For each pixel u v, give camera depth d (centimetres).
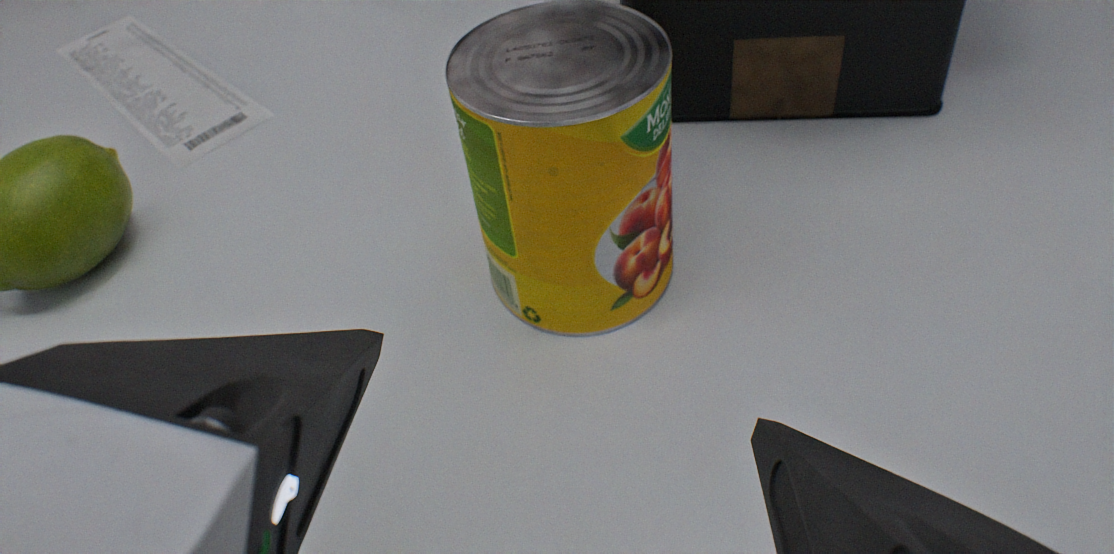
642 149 22.6
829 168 32.5
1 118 43.8
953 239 28.5
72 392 7.0
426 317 28.1
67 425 6.2
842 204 30.6
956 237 28.5
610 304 25.8
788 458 11.4
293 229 32.9
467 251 30.7
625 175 22.6
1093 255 27.0
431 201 33.5
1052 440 21.6
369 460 23.5
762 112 35.1
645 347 26.0
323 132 38.9
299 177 36.0
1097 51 37.6
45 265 28.5
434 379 25.8
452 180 34.5
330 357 10.6
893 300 26.5
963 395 23.1
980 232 28.6
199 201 35.3
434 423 24.4
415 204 33.4
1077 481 20.7
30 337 29.1
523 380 25.4
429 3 50.3
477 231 31.6
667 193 25.4
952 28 31.5
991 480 20.9
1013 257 27.4
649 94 21.7
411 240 31.5
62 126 42.3
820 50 32.8
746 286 27.7
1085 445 21.5
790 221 30.2
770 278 27.9
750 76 33.9
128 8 55.2
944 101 35.5
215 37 49.5
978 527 9.3
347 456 23.7
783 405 23.6
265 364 9.6
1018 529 19.8
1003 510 20.2
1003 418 22.3
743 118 35.8
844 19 31.7
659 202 24.8
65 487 5.6
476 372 25.8
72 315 29.9
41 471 5.7
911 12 31.2
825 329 25.8
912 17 31.4
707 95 34.8
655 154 23.3
